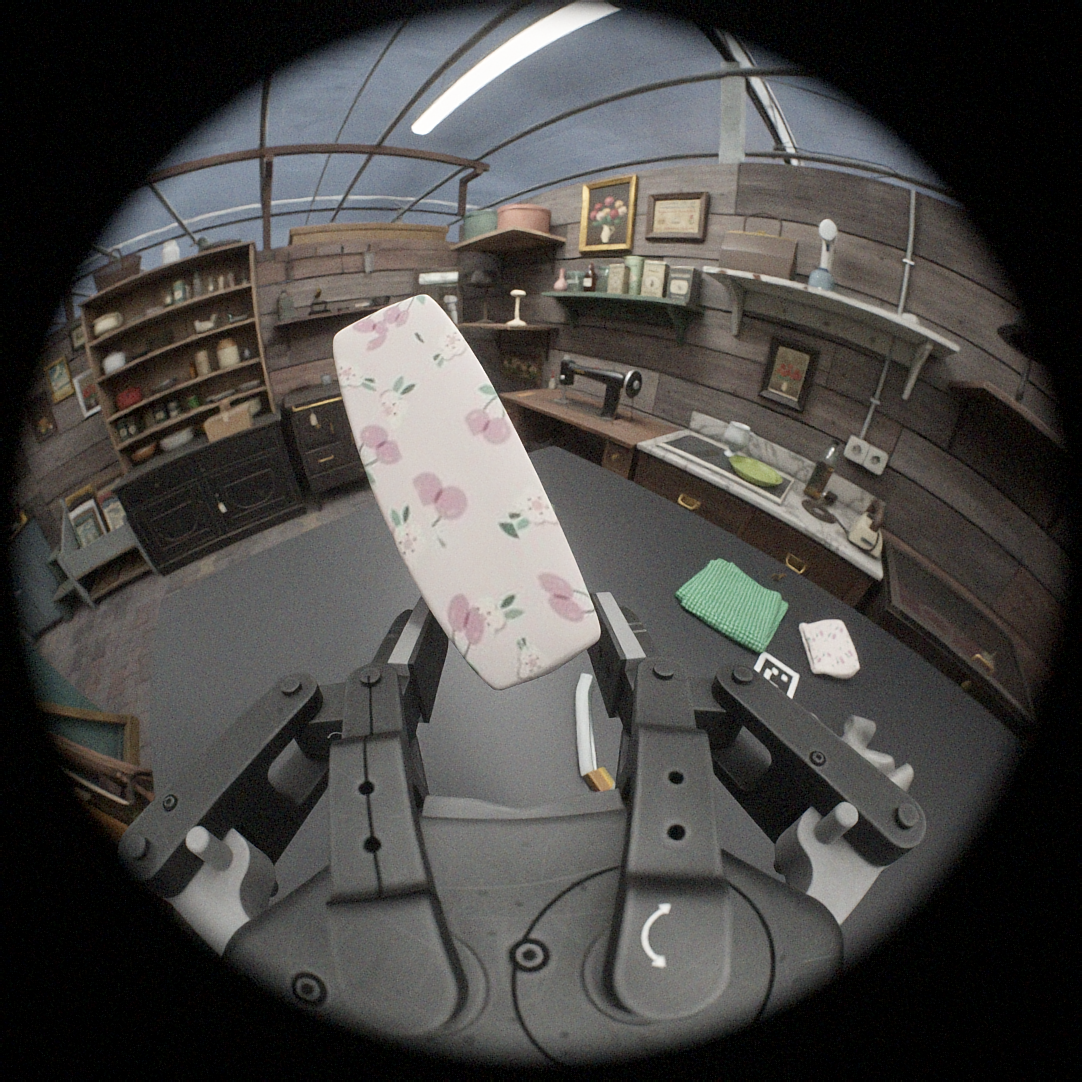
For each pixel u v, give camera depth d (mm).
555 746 367
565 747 366
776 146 729
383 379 77
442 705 400
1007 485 365
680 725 51
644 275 1118
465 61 506
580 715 390
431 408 79
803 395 932
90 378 624
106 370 661
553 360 1878
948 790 171
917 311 462
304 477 2281
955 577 606
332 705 57
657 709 56
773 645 498
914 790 210
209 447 1307
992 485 443
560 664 84
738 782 52
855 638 496
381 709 53
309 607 502
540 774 336
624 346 1478
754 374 1068
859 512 896
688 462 1044
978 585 517
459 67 551
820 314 748
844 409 839
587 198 1152
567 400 1659
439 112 629
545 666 81
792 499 909
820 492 899
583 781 330
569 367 1488
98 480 918
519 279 1777
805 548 800
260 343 1372
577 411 1490
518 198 2783
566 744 370
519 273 1753
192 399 1248
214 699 317
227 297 1165
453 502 79
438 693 414
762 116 542
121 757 410
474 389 81
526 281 1744
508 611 79
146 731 599
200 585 488
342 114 727
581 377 1774
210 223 1246
